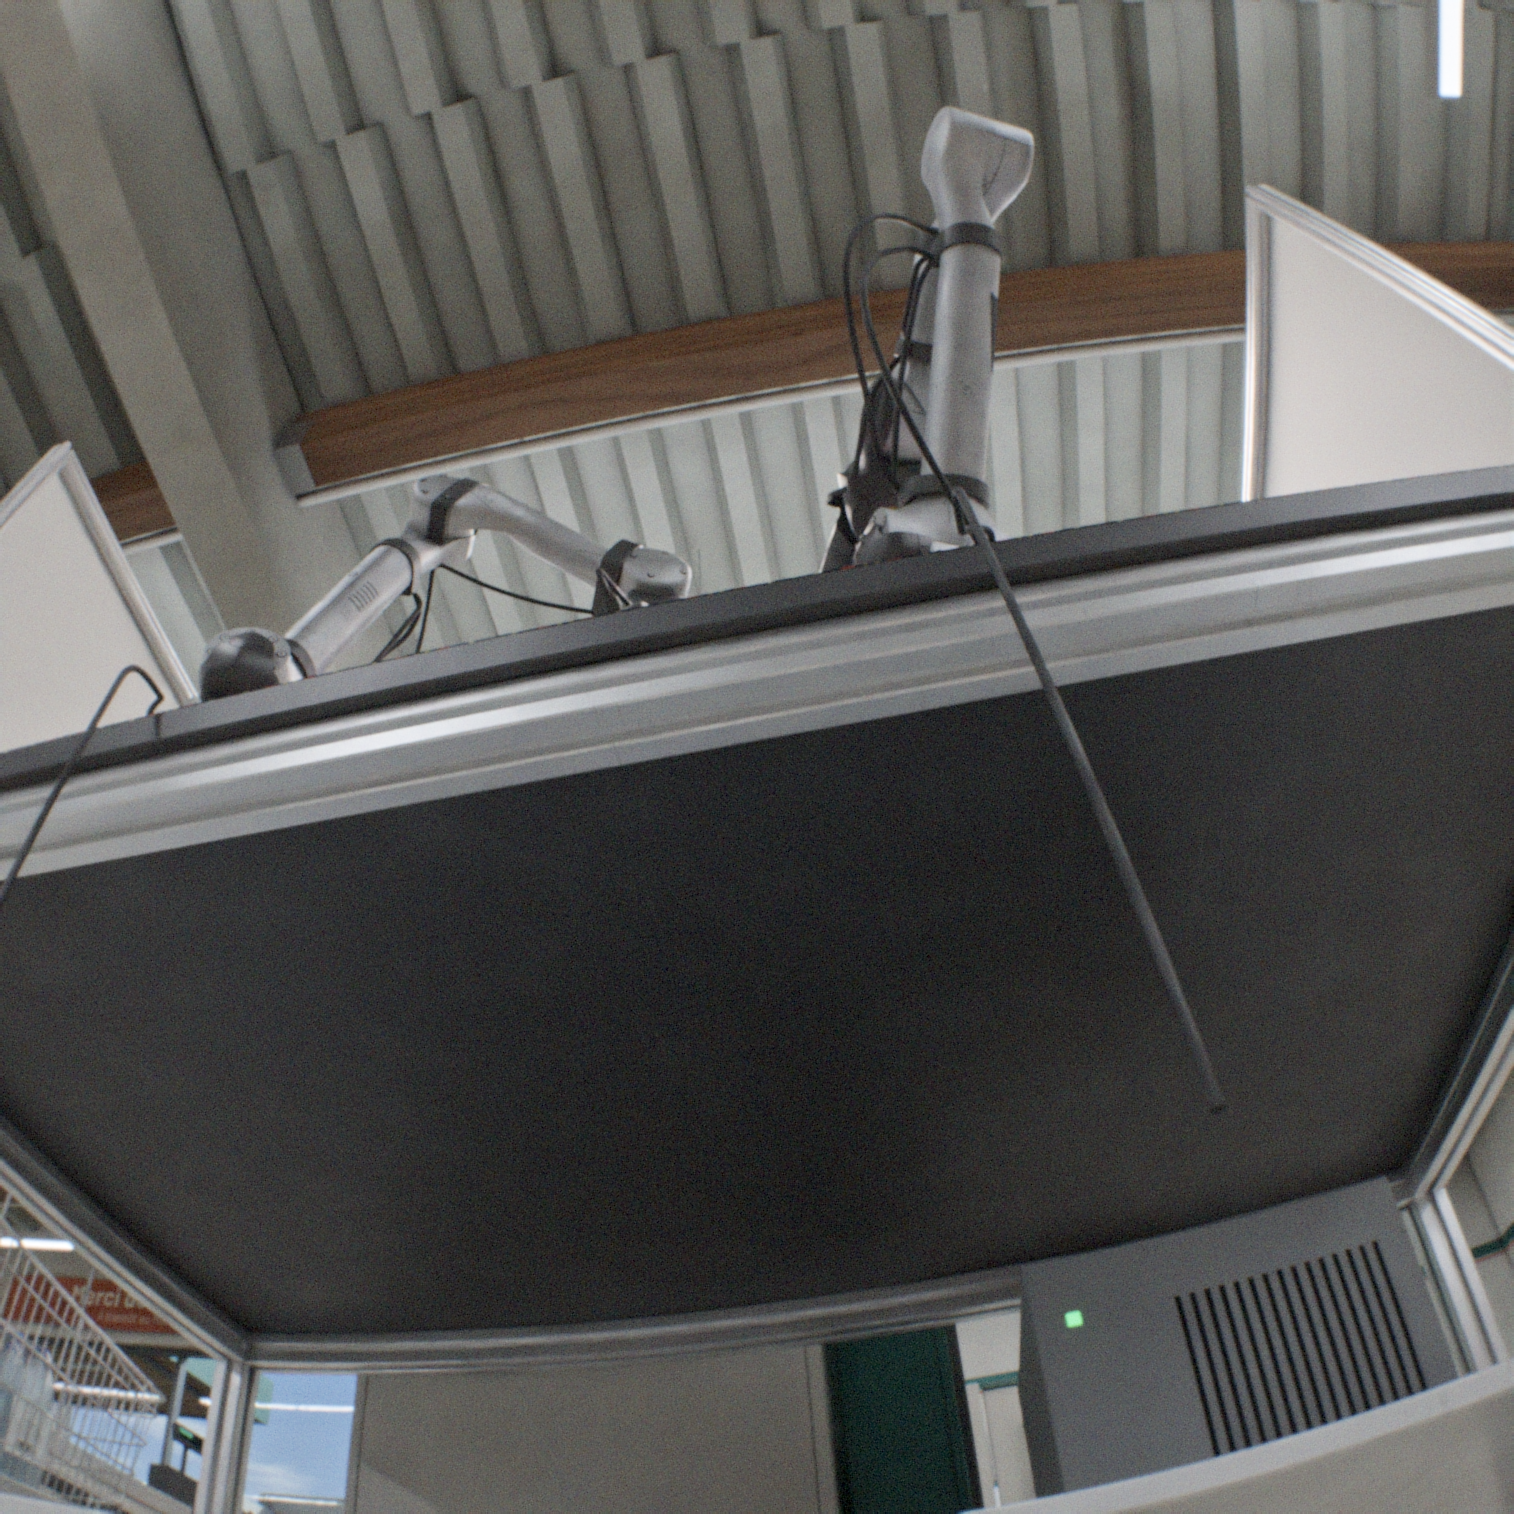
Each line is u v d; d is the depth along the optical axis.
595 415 3.437
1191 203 3.414
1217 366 3.802
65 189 2.497
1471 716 0.701
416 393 3.548
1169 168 3.248
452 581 4.232
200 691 0.770
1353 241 0.973
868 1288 1.182
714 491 4.060
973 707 0.675
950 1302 1.150
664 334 3.518
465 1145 0.953
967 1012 0.863
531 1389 1.260
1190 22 3.008
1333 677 0.673
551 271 3.510
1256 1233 0.666
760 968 0.815
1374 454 1.069
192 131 2.942
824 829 0.731
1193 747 0.704
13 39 2.202
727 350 3.326
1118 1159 1.034
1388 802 0.748
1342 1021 0.919
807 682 0.604
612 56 2.991
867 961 0.817
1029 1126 0.979
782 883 0.761
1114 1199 1.089
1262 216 1.161
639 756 0.630
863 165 3.261
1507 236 3.412
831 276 3.572
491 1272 1.119
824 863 0.751
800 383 3.406
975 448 0.772
